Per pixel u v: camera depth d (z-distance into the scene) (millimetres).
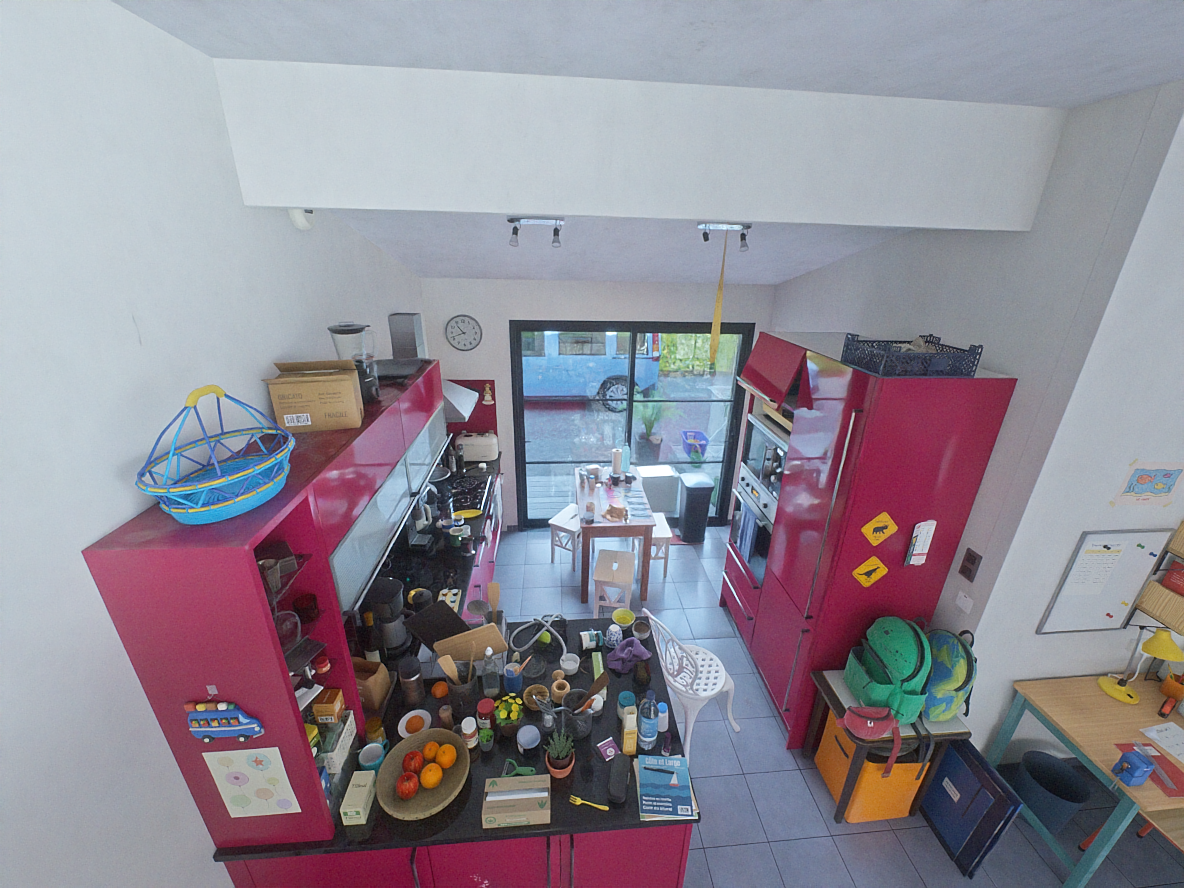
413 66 1571
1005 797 2072
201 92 1482
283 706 1311
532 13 1202
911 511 2227
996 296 2127
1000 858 2293
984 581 2202
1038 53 1341
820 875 2219
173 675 1240
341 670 1674
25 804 964
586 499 4017
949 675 2196
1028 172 1882
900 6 1118
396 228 2620
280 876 1585
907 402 2013
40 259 1009
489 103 1642
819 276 3549
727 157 1769
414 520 2979
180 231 1397
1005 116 1799
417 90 1610
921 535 2283
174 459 1368
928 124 1787
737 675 3282
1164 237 1620
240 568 1141
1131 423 1891
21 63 971
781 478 2824
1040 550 2097
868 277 2996
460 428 4450
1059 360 1862
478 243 2920
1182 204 1583
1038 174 1888
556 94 1650
